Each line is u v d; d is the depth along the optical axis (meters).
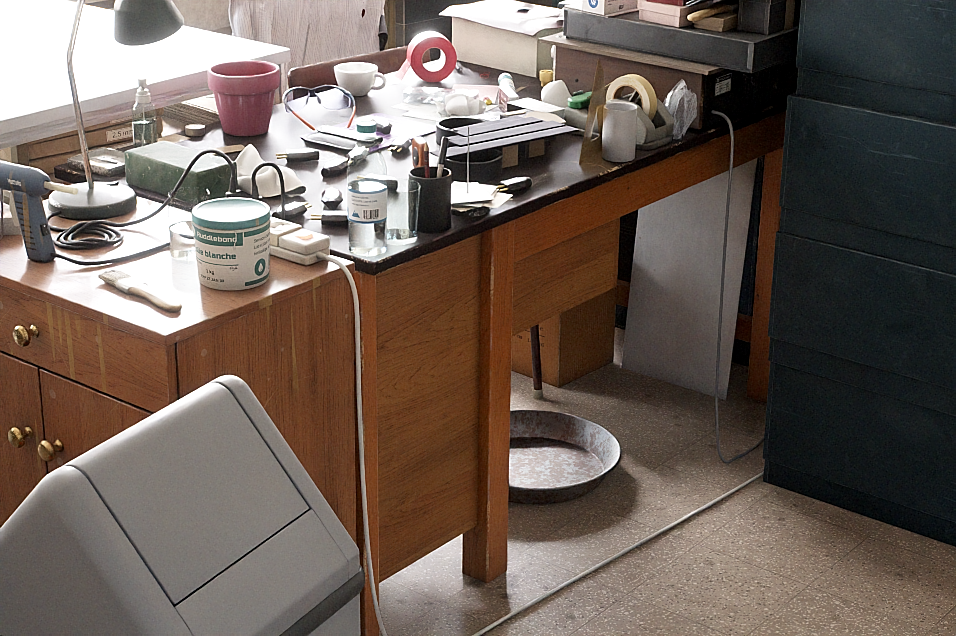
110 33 3.910
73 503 1.896
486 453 3.245
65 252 2.760
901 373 3.453
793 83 3.758
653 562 3.433
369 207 2.782
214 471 2.051
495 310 3.144
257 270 2.620
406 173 3.238
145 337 2.481
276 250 2.745
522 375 4.266
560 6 4.377
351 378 2.811
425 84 3.848
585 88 3.640
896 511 3.567
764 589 3.343
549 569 3.403
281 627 2.023
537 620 3.230
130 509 1.939
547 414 3.938
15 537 1.947
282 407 2.695
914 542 3.521
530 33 3.854
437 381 3.102
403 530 3.131
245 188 3.108
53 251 2.723
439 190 2.905
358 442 2.940
